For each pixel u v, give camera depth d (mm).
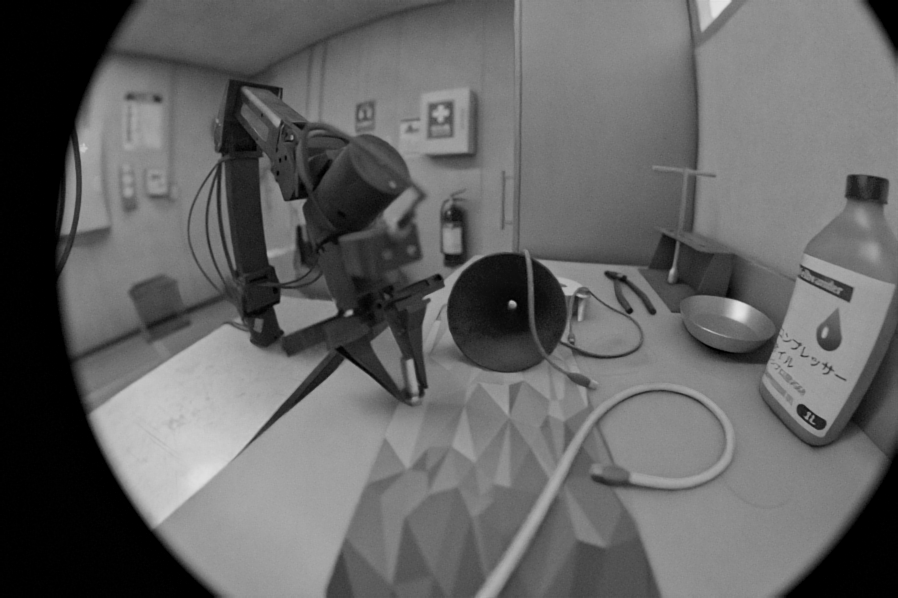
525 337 321
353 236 168
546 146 688
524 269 310
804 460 113
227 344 360
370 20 1685
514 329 341
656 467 156
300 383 315
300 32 1596
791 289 259
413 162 1910
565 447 184
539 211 733
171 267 1551
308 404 209
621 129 633
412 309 231
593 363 299
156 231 1387
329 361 401
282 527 95
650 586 73
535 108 669
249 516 92
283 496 116
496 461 173
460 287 304
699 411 203
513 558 97
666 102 586
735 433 166
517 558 98
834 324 124
